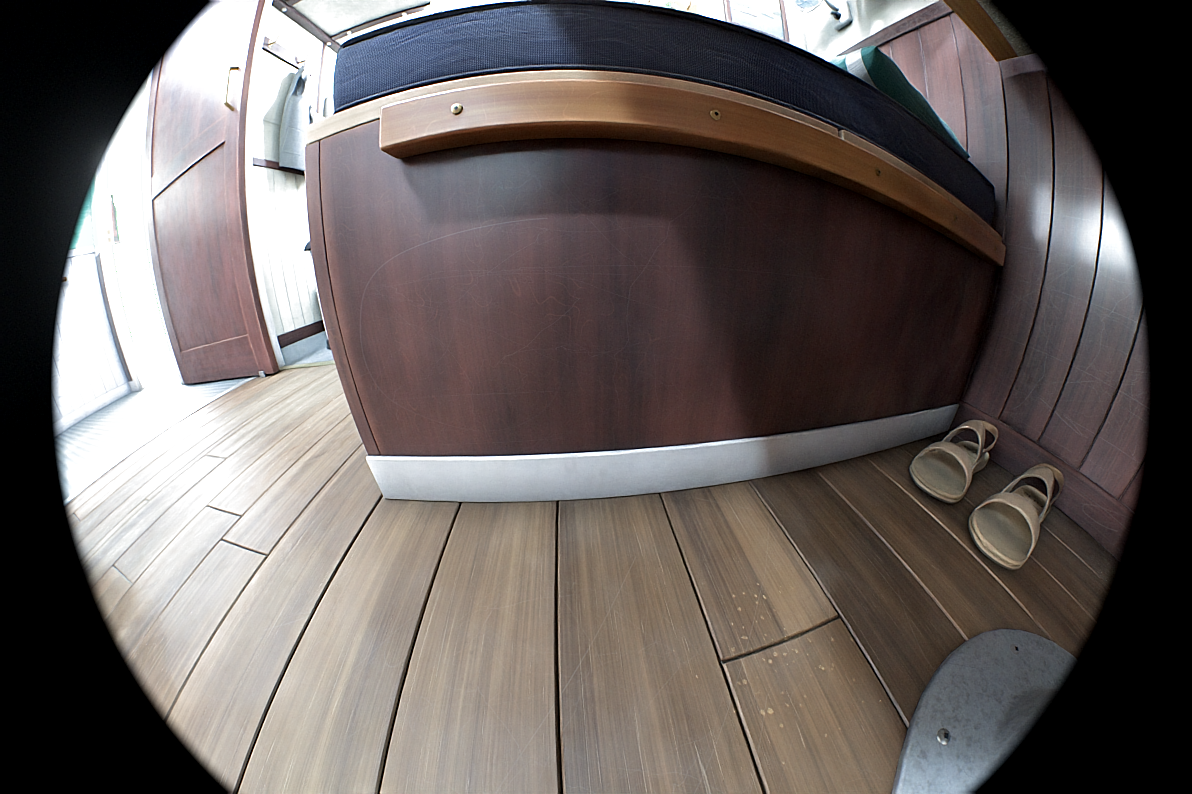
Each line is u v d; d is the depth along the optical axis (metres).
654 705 0.123
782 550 0.224
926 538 0.192
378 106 0.136
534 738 0.103
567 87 0.135
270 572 0.158
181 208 0.351
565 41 0.139
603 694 0.131
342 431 0.400
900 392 0.305
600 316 0.229
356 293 0.195
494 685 0.131
